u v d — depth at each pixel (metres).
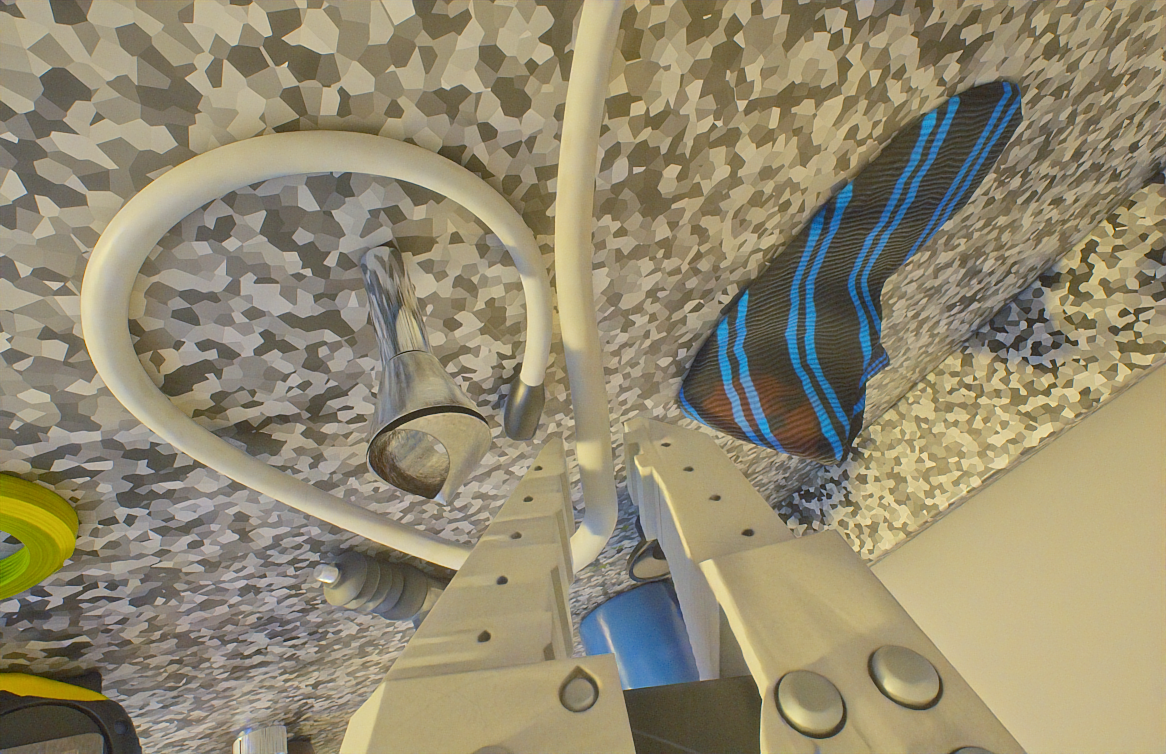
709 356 0.205
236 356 0.131
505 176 0.125
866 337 0.207
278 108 0.098
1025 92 0.174
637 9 0.110
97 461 0.137
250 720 0.294
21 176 0.091
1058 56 0.168
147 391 0.122
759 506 0.091
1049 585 0.281
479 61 0.105
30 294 0.104
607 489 0.113
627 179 0.138
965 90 0.162
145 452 0.141
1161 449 0.254
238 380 0.136
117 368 0.114
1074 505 0.276
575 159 0.102
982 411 0.292
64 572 0.160
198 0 0.084
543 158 0.125
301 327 0.132
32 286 0.103
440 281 0.138
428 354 0.104
